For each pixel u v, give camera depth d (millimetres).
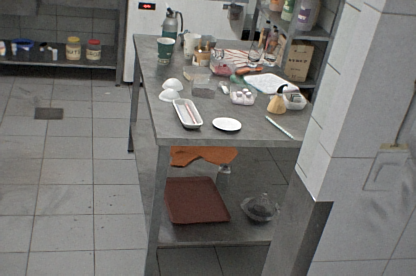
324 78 1186
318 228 1267
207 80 2548
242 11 4180
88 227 2733
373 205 1257
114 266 2503
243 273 2573
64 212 2818
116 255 2572
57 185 3029
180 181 2781
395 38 1001
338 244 1317
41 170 3144
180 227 2441
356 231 1300
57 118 3752
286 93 2424
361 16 1034
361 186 1213
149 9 4034
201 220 2504
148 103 2255
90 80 4428
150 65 2630
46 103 3942
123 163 3330
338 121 1117
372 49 1006
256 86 2538
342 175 1183
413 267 1426
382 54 1017
